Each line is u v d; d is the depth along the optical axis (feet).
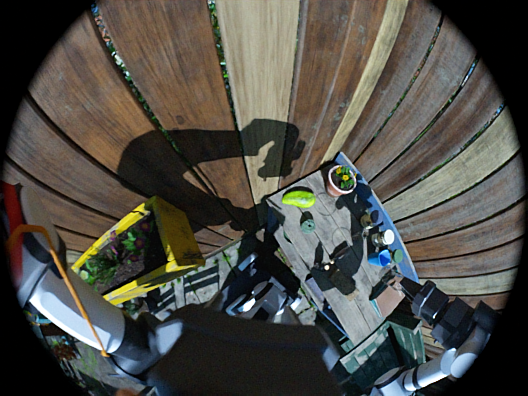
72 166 0.338
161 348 0.173
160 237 0.906
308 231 1.866
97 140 0.383
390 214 1.794
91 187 0.520
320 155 2.025
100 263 0.638
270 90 0.751
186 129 0.708
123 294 0.720
